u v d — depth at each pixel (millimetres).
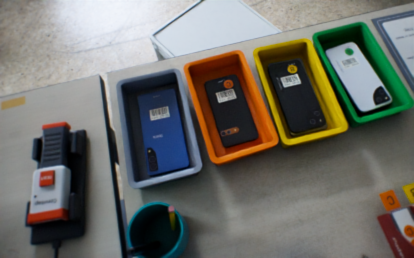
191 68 660
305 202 580
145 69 700
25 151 616
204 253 542
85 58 1775
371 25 760
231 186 591
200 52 721
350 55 687
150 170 589
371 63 707
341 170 606
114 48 1807
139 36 1845
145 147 609
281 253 543
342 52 691
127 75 693
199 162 565
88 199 578
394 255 537
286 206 577
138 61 1770
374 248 548
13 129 636
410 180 600
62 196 530
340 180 598
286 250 545
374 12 778
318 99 668
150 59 1777
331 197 584
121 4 1949
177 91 673
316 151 622
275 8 1948
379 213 573
